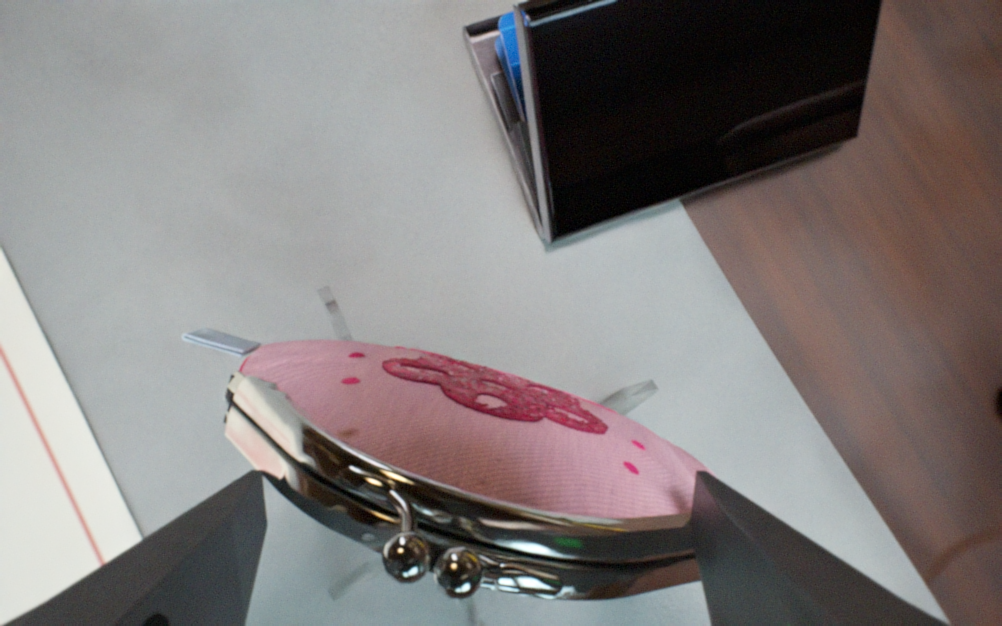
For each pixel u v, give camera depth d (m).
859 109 0.232
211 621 0.103
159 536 0.101
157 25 0.234
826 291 0.244
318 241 0.228
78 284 0.220
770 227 0.246
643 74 0.201
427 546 0.092
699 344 0.235
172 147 0.228
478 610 0.217
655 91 0.205
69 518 0.208
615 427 0.154
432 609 0.216
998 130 0.259
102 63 0.230
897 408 0.241
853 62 0.221
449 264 0.231
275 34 0.237
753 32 0.204
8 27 0.229
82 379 0.216
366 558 0.216
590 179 0.215
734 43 0.204
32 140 0.225
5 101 0.226
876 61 0.259
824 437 0.234
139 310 0.220
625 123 0.208
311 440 0.113
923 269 0.249
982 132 0.258
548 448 0.127
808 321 0.242
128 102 0.229
